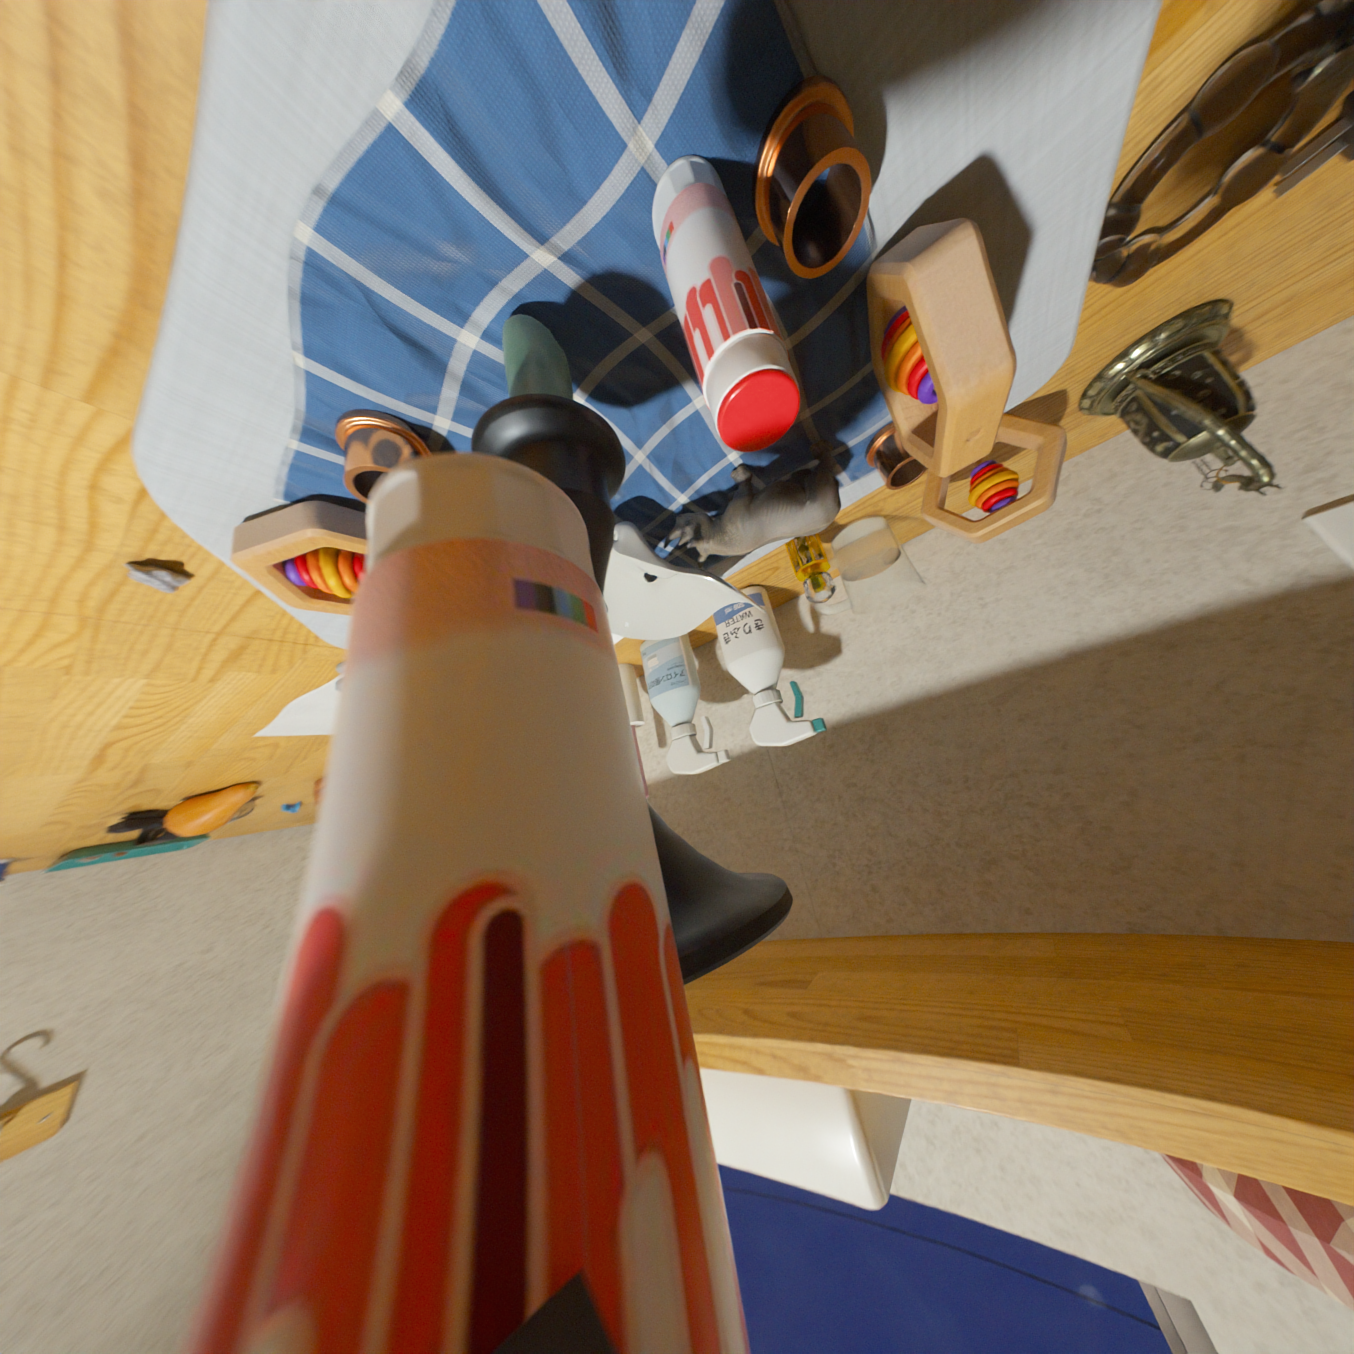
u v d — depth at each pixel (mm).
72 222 180
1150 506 431
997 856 455
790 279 207
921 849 494
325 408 213
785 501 284
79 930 1018
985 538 378
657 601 395
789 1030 359
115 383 223
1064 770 435
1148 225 270
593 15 138
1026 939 421
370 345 194
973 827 469
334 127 146
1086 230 228
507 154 155
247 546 249
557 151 157
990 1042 295
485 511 53
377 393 210
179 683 464
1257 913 368
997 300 169
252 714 563
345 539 253
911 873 496
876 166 182
